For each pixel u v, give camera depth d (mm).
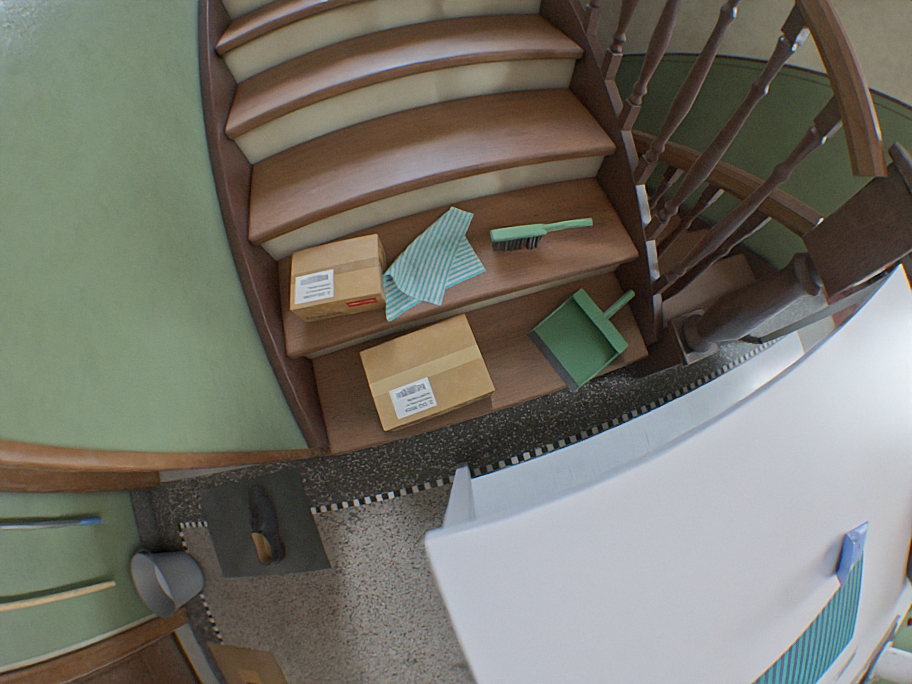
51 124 146
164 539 1001
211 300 597
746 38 727
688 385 1111
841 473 242
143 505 993
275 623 919
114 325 315
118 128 298
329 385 993
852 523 212
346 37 730
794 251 1088
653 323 916
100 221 288
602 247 888
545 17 748
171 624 777
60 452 176
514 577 261
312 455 886
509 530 274
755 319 553
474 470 1077
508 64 749
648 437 859
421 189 842
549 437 1094
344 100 742
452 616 252
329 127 814
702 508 263
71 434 202
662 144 629
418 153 785
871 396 263
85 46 144
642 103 1791
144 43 295
